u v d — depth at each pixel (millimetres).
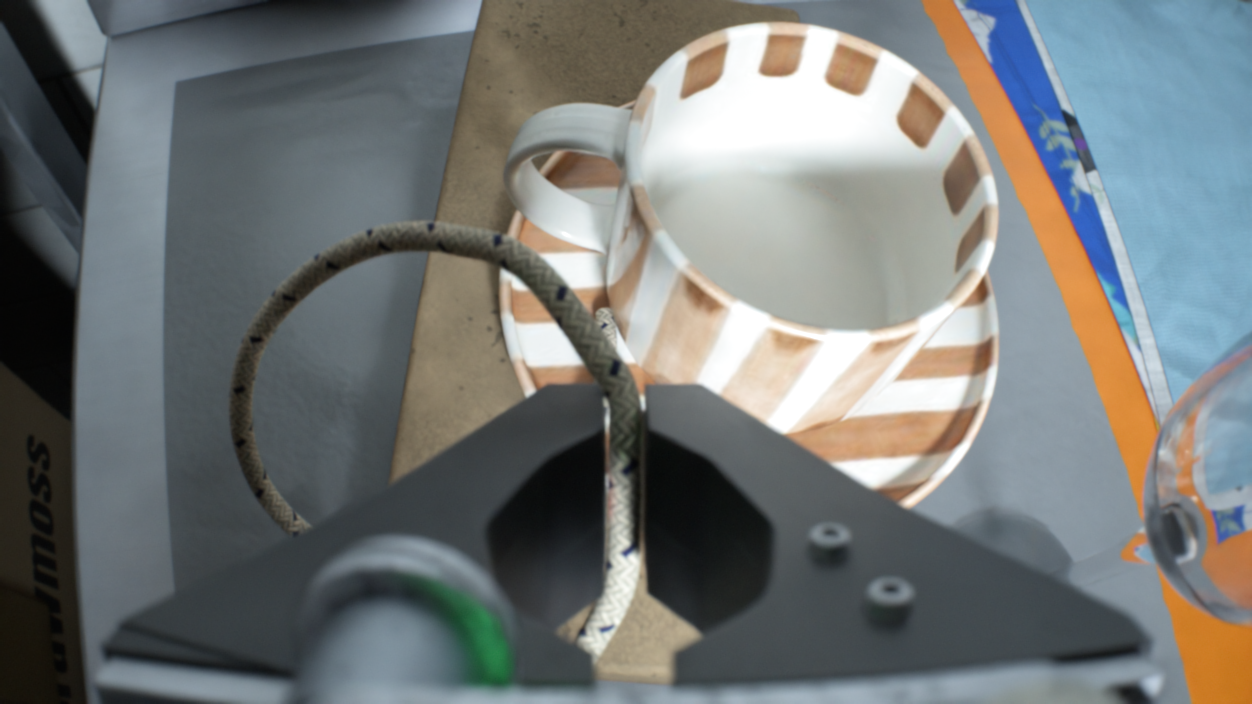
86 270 286
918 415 248
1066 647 67
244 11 339
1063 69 358
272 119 316
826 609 76
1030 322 308
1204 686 256
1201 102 364
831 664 68
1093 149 341
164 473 261
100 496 255
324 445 268
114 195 299
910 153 233
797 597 79
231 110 316
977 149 207
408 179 309
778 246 261
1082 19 375
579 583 123
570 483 117
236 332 281
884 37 358
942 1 373
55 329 587
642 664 219
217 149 309
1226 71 377
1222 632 264
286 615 74
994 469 283
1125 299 314
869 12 364
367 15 342
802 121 249
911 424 246
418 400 243
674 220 261
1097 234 325
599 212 245
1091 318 311
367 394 276
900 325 185
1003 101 351
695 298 190
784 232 263
